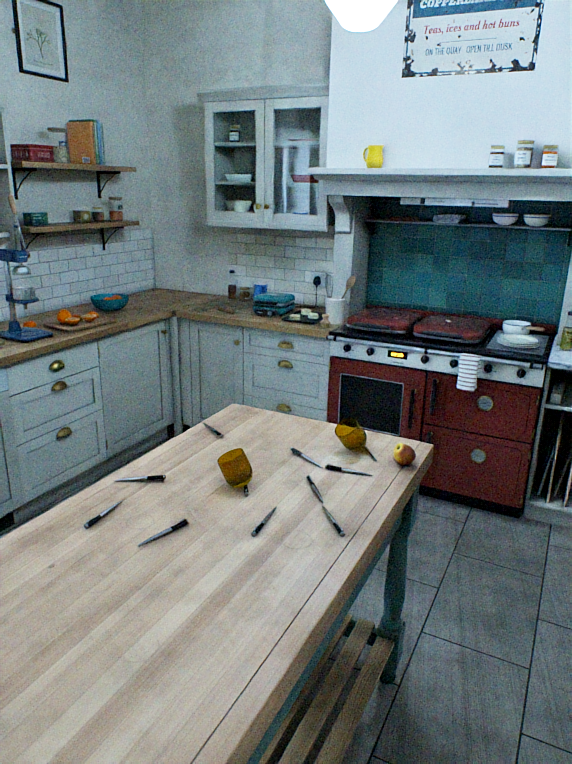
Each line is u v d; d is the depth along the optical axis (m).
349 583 1.250
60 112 3.535
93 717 0.897
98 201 3.916
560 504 3.053
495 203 2.896
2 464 2.836
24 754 0.837
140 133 4.166
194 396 3.918
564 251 3.214
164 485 1.588
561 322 3.051
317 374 3.447
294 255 3.956
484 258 3.412
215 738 0.867
